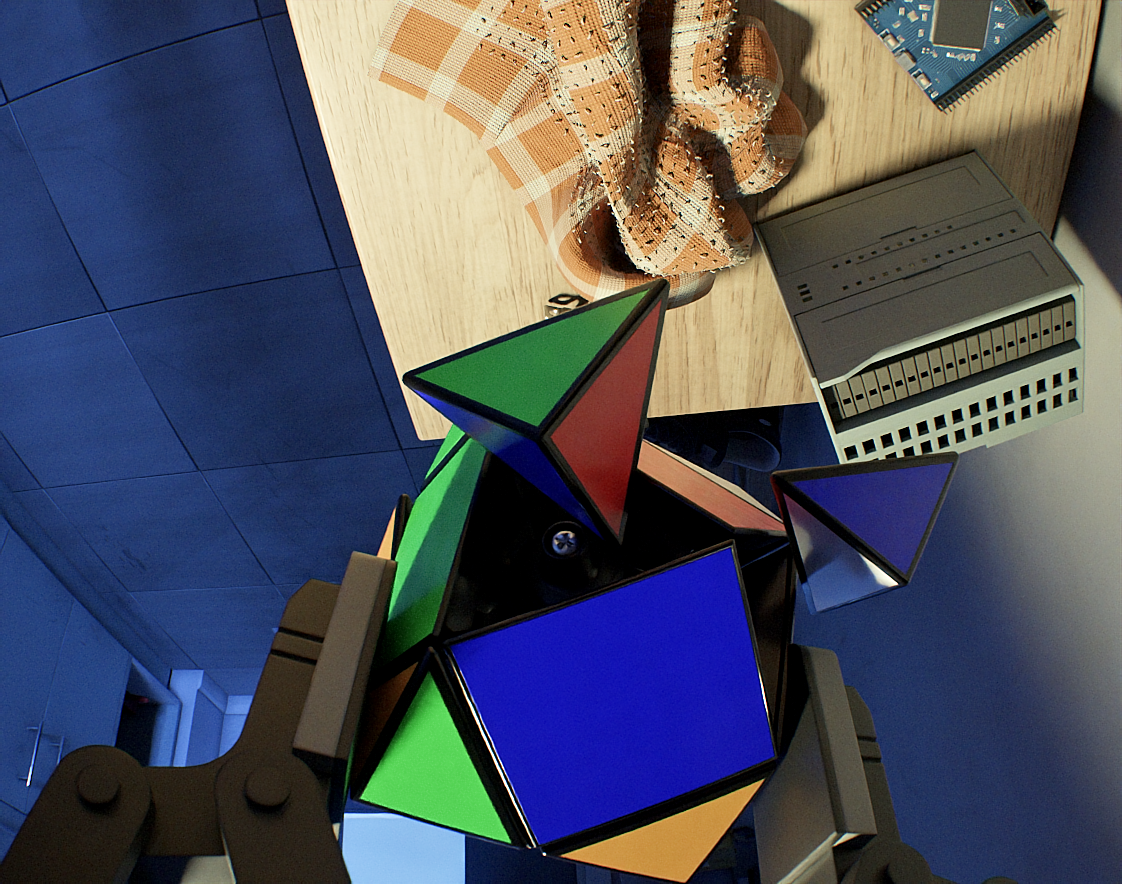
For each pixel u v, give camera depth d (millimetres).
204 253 1253
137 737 2197
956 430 308
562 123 305
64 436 1555
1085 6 258
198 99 1042
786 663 127
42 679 1622
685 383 423
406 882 2125
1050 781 409
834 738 111
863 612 817
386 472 1695
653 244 304
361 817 2268
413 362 404
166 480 1680
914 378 293
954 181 311
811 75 295
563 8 234
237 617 2125
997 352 283
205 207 1186
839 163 326
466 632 109
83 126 1041
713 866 1234
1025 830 436
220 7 937
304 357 1443
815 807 104
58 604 1744
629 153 277
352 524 1824
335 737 91
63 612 1760
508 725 106
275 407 1534
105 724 1853
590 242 319
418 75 285
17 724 1489
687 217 297
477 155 320
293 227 1233
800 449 1050
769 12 274
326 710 93
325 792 88
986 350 285
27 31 898
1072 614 393
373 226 342
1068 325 273
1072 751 385
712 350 407
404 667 107
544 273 367
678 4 253
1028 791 438
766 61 268
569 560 113
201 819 80
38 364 1397
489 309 381
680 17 255
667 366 414
